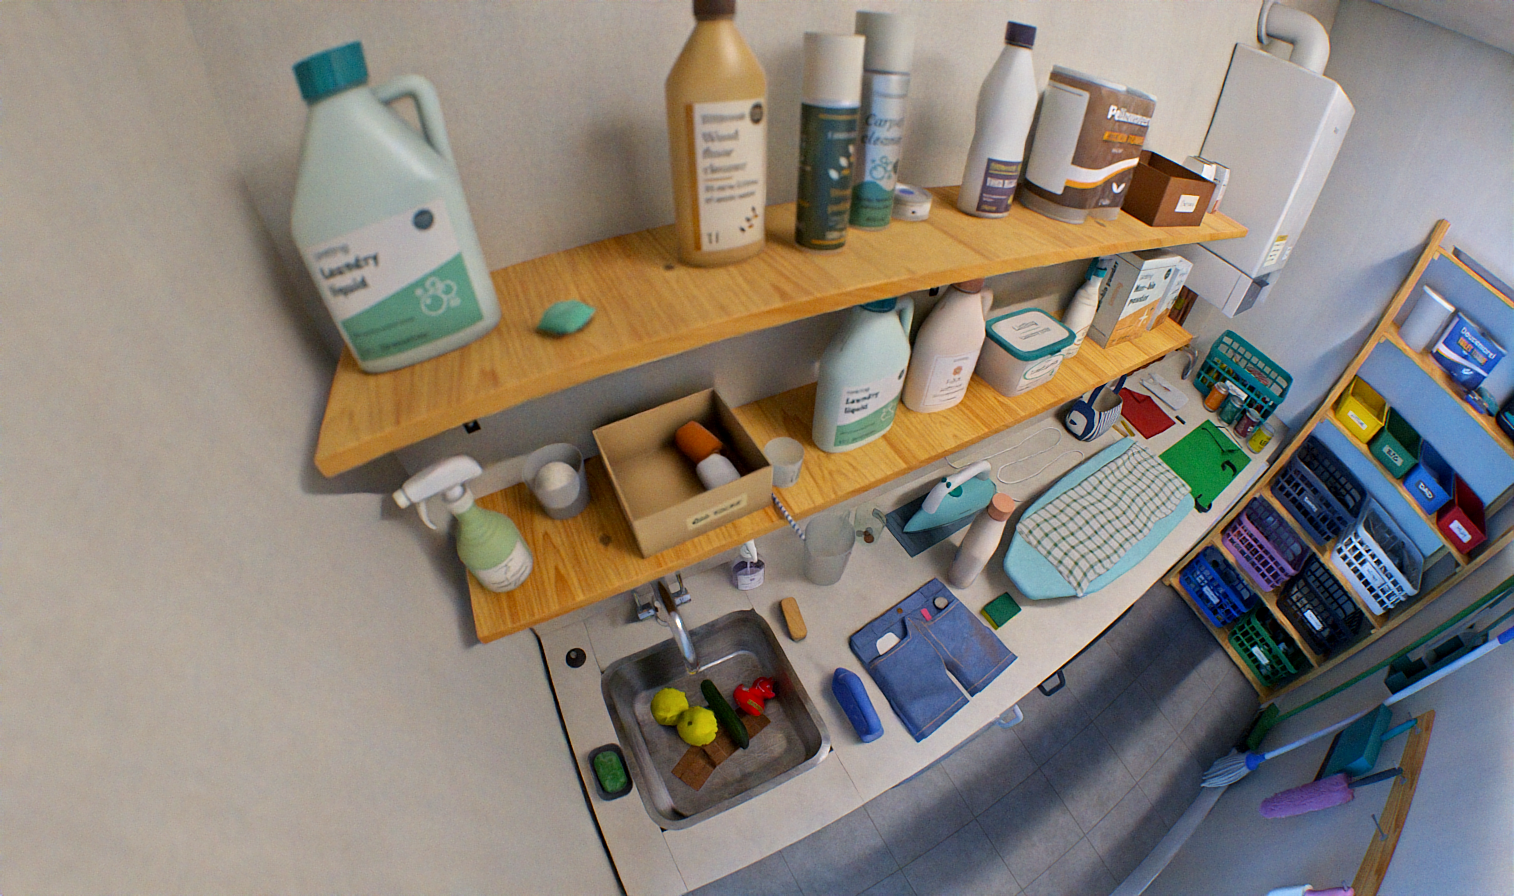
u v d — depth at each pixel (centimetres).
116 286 15.0
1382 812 50.9
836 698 94.0
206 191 24.1
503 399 38.2
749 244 48.9
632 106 45.9
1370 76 70.3
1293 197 74.7
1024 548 109.8
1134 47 62.4
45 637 8.1
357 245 30.4
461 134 39.8
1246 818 101.5
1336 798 65.6
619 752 88.0
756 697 105.1
